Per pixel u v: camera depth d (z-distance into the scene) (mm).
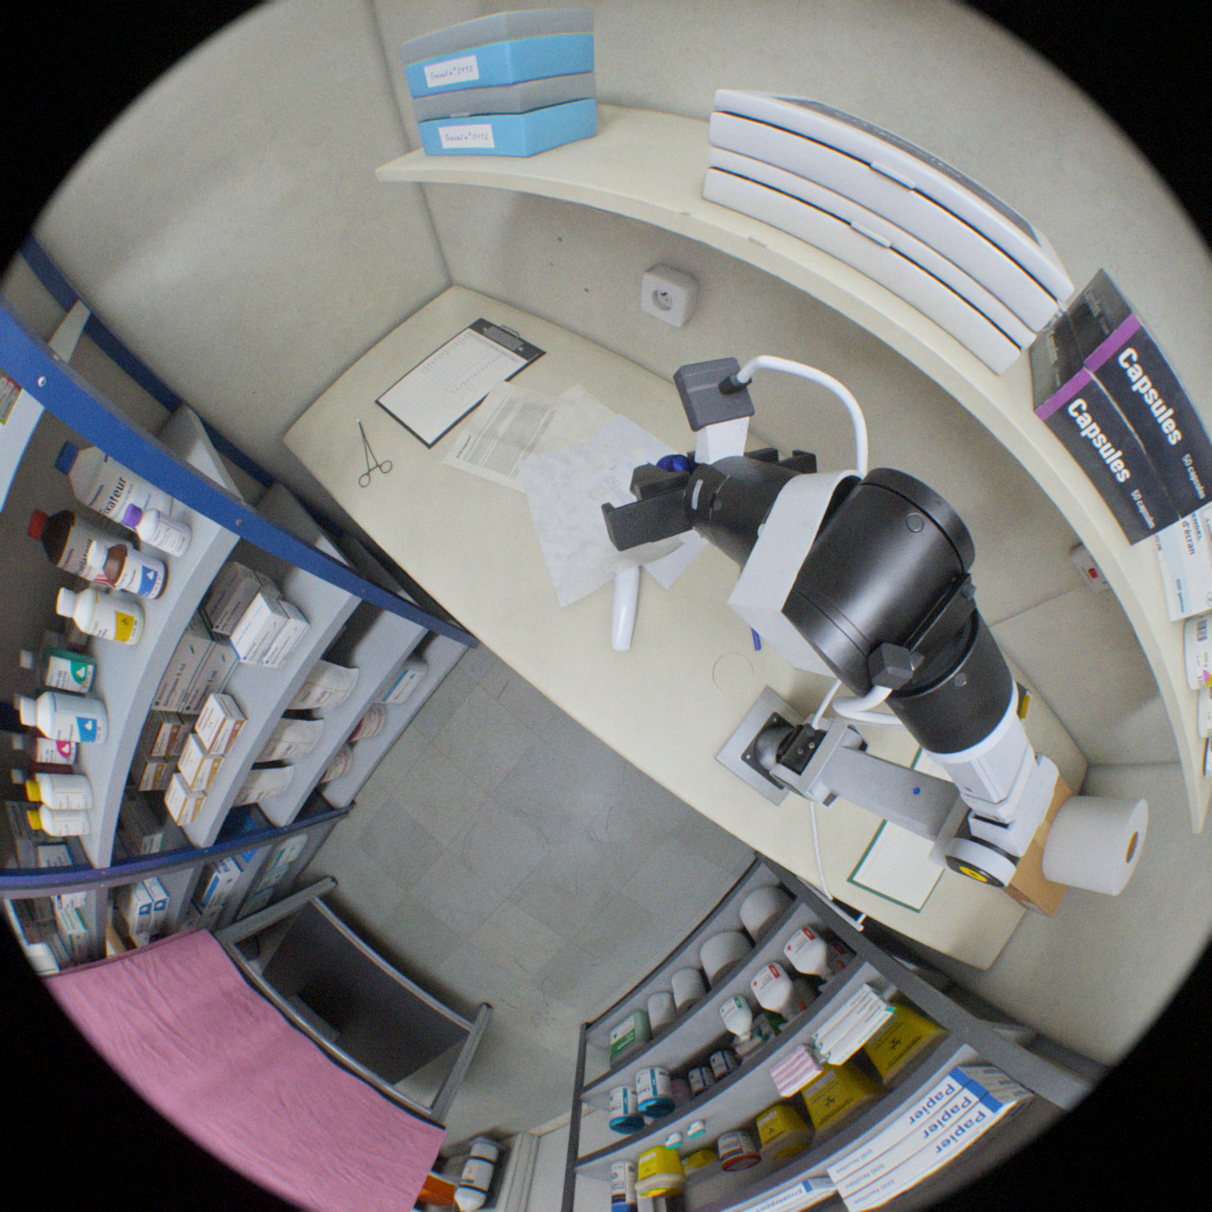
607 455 717
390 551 674
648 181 192
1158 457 80
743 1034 643
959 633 124
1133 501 113
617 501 695
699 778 585
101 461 241
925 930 488
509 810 1379
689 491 240
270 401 672
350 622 1085
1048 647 515
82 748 287
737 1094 444
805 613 128
